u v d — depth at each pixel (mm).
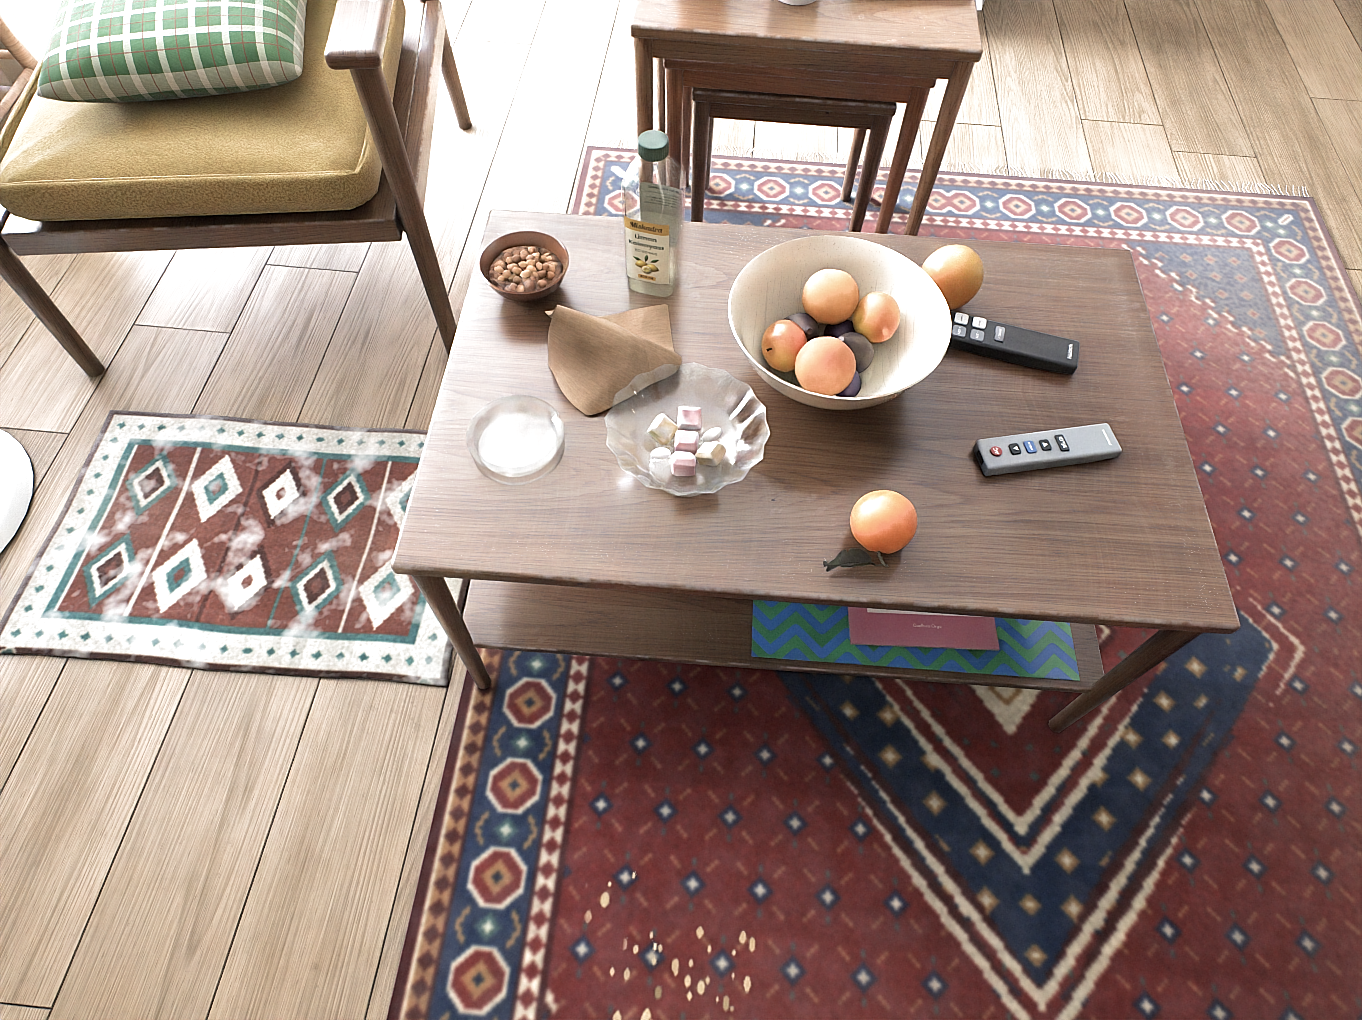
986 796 1191
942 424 989
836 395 983
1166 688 1278
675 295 1089
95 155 1246
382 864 1138
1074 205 1845
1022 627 1161
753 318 1008
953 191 1862
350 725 1235
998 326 1042
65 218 1286
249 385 1557
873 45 1240
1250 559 1395
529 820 1163
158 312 1646
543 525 910
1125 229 1807
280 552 1376
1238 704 1267
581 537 903
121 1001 1051
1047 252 1143
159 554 1370
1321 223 1828
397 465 1466
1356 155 1964
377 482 1449
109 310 1647
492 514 916
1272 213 1842
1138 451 974
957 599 873
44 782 1186
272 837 1153
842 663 1130
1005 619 1167
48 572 1348
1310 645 1318
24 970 1067
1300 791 1202
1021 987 1069
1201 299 1703
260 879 1126
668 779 1195
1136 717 1253
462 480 937
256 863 1136
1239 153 1960
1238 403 1566
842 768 1207
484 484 935
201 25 1214
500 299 1081
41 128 1275
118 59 1199
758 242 1143
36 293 1398
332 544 1385
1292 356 1628
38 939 1085
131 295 1669
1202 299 1703
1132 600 875
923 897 1122
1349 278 1742
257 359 1589
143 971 1068
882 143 1470
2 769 1194
